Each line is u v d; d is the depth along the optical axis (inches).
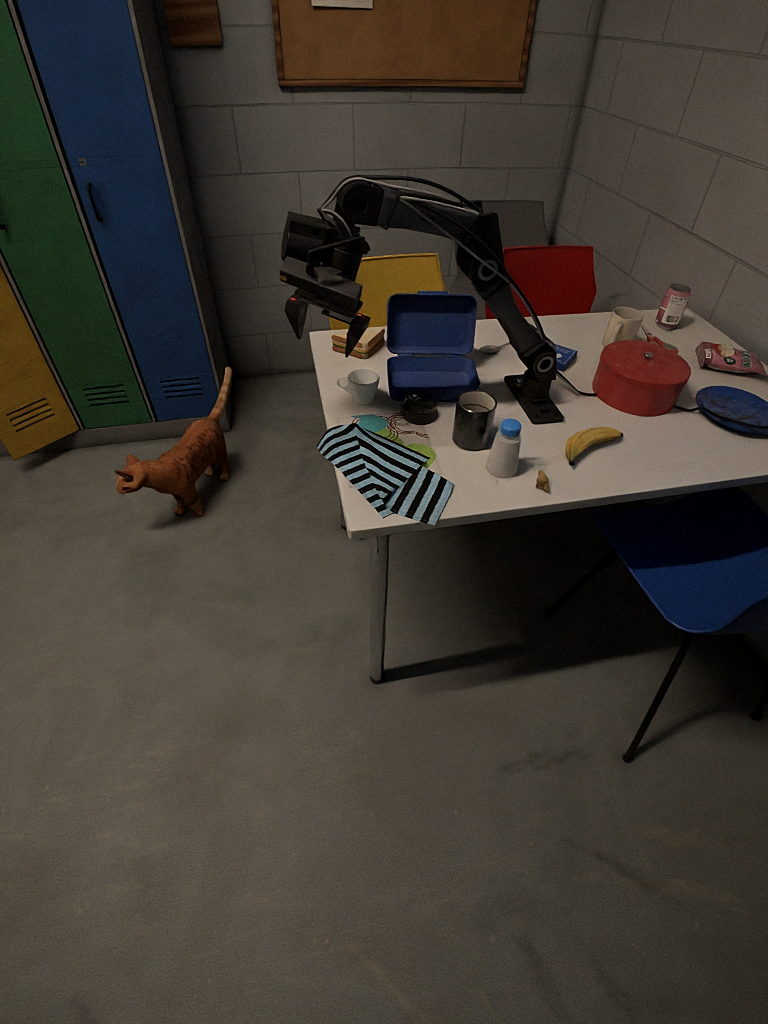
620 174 72.18
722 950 40.51
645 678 57.98
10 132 54.05
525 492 37.61
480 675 58.01
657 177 65.22
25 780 48.84
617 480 38.77
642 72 64.53
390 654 59.66
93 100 53.73
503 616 63.58
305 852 45.47
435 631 61.92
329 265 32.86
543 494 37.50
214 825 46.79
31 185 58.03
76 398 78.57
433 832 46.83
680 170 61.25
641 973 39.56
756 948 40.54
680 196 61.96
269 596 64.98
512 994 38.69
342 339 50.09
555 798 49.01
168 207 62.82
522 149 81.37
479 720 54.37
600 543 72.34
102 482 79.15
